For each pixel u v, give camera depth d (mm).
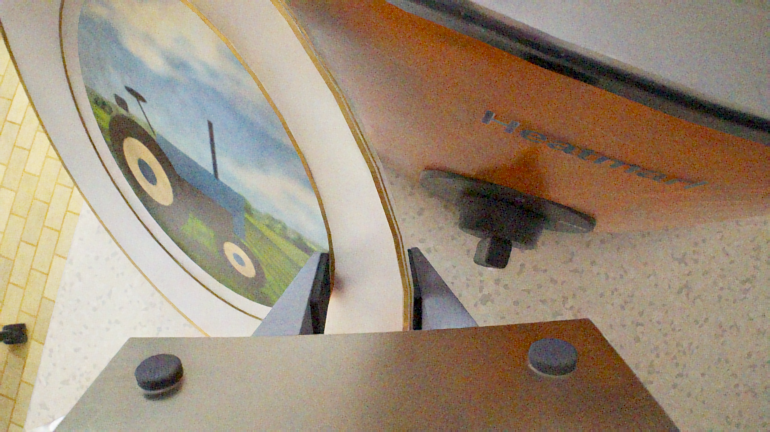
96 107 189
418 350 61
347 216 115
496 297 235
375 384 55
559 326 64
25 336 1005
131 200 221
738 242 228
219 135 143
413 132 134
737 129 60
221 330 226
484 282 236
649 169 91
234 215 168
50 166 1055
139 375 54
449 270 237
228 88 127
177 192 187
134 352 62
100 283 248
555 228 197
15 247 1046
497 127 99
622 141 81
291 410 51
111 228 236
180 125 154
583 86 69
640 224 163
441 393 52
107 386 54
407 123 128
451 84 88
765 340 223
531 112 84
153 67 143
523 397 51
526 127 93
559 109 79
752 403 221
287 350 62
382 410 50
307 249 152
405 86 101
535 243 177
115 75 162
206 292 221
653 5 55
